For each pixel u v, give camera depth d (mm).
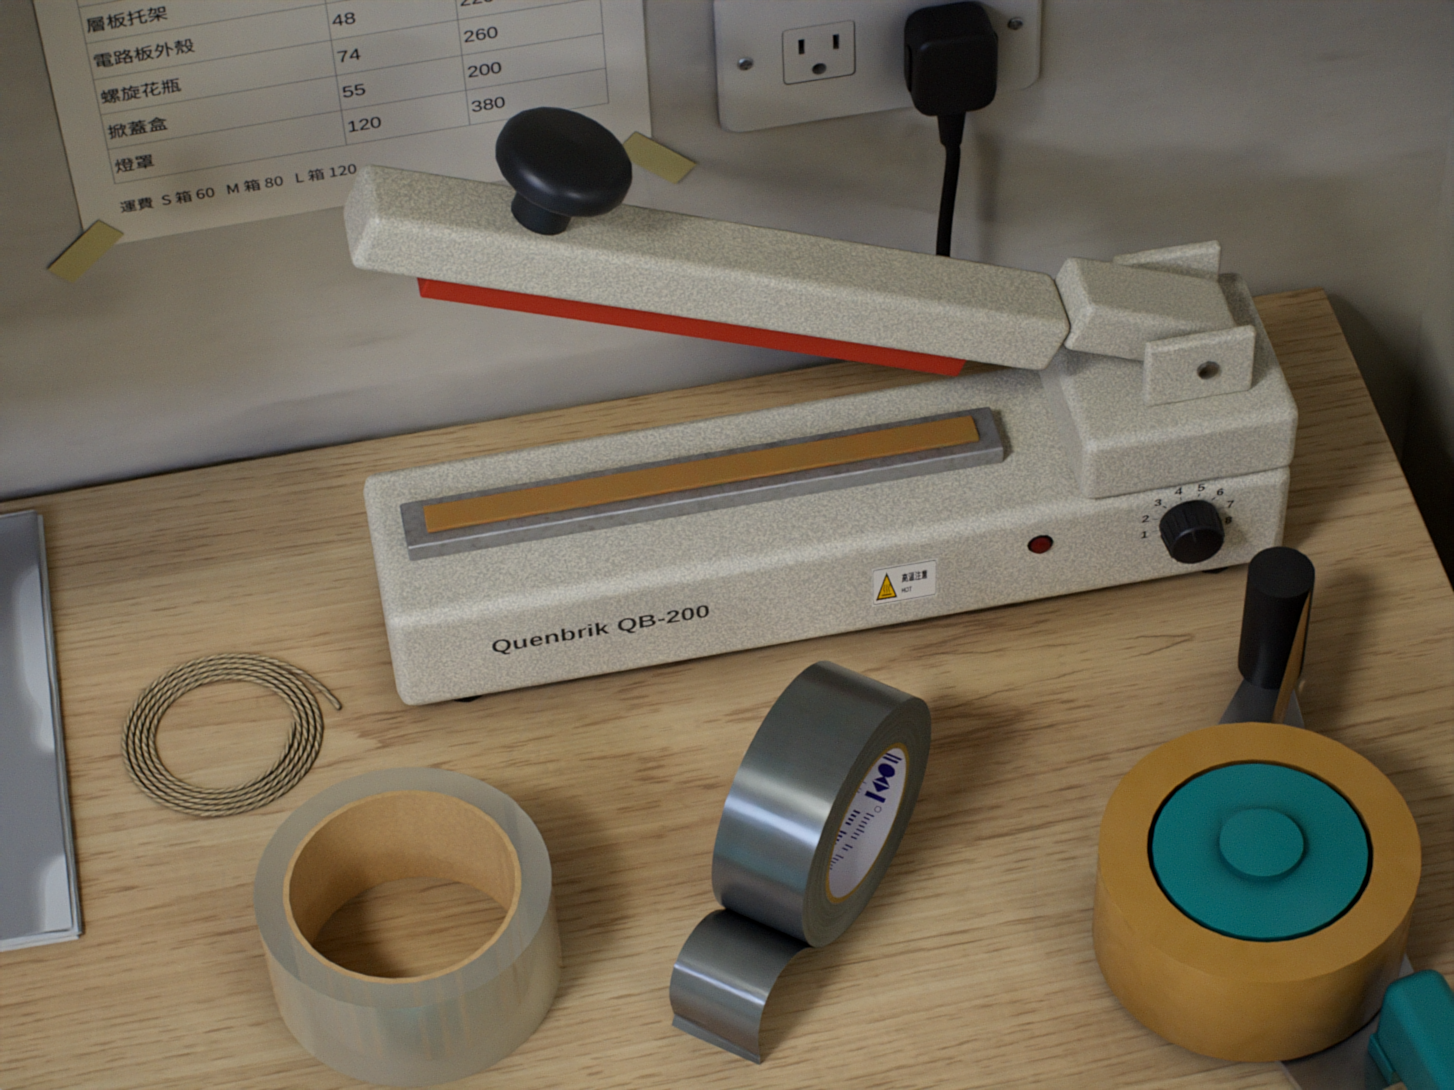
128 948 1249
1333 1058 1200
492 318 1383
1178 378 1274
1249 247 1436
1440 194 1433
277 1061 1217
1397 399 1524
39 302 1329
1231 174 1403
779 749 1186
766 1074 1209
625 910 1255
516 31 1276
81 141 1273
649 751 1300
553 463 1317
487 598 1276
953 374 1276
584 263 1189
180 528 1377
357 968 1241
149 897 1263
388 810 1235
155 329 1351
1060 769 1289
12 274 1316
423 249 1169
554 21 1276
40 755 1298
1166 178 1398
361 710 1316
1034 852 1266
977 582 1316
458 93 1293
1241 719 1296
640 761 1297
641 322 1226
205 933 1252
